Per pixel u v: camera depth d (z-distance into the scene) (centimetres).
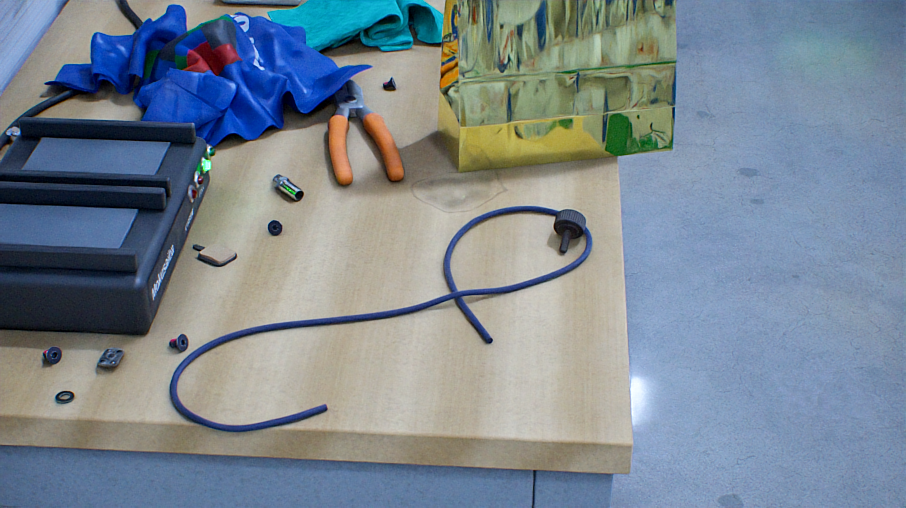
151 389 101.7
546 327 108.3
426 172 127.4
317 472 101.3
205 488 102.6
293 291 111.9
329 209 122.0
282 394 101.3
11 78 144.0
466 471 100.5
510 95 125.4
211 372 103.3
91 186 112.3
